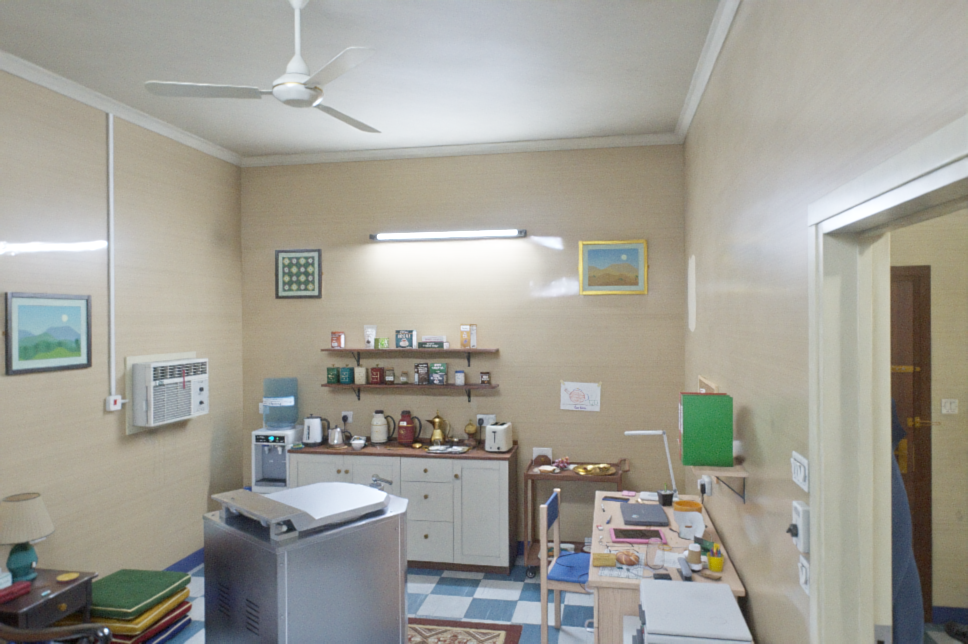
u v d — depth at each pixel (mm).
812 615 1724
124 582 3750
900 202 1208
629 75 3630
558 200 4967
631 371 4871
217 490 5103
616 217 4887
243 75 3592
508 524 4601
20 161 3415
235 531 2607
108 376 4004
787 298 1998
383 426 5061
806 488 1771
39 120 3530
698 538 2976
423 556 4705
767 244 2248
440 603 4178
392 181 5209
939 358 3858
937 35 1075
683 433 2764
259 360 5429
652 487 4847
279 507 2595
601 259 4900
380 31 3055
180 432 4669
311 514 2647
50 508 3584
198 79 3647
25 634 2727
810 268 1723
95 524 3896
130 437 4184
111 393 4010
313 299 5338
